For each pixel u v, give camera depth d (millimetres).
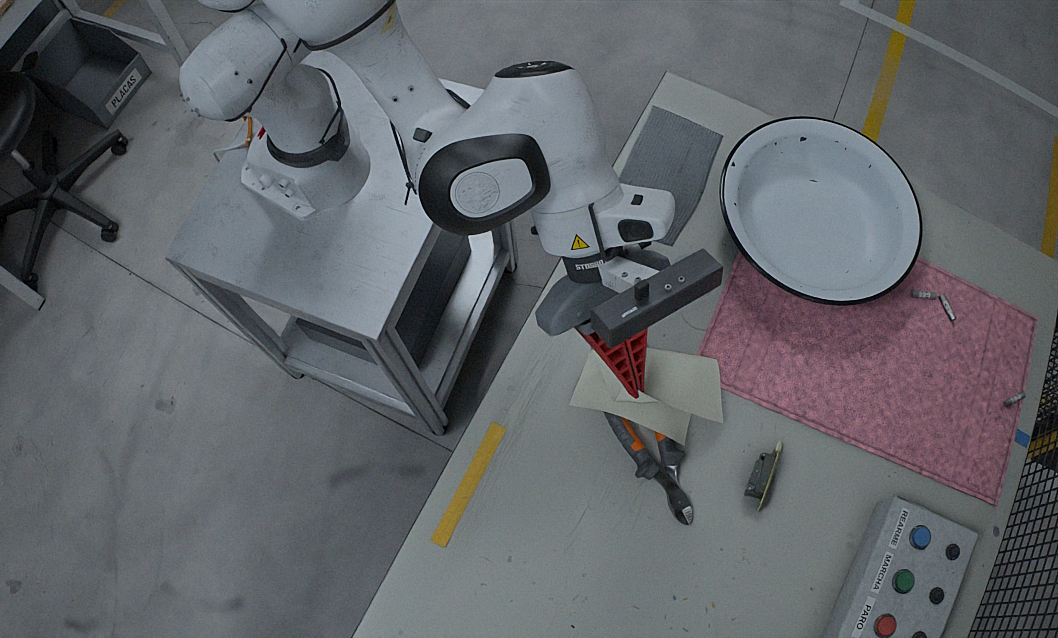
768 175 1015
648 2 2172
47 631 1533
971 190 1936
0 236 1943
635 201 704
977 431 890
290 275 1131
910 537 788
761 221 996
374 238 1150
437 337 1643
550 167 665
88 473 1686
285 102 924
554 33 2128
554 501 879
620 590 840
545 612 833
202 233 1162
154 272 1881
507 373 934
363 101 1244
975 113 2035
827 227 992
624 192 723
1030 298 959
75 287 1872
